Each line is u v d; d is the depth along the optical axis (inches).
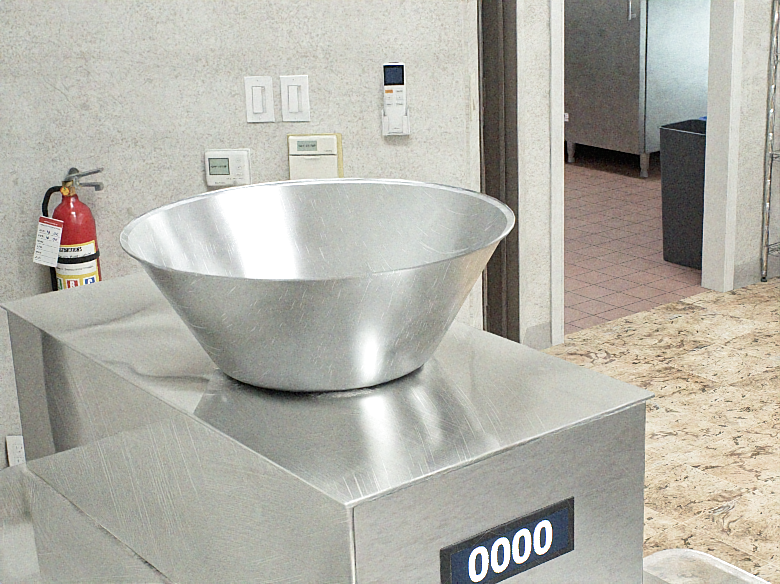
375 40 132.82
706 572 142.54
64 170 139.90
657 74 307.43
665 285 236.48
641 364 200.69
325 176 136.14
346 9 132.20
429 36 132.19
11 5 135.34
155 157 138.53
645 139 309.79
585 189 305.89
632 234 268.62
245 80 135.04
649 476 164.80
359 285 36.67
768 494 159.06
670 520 153.83
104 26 135.04
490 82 182.26
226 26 133.85
